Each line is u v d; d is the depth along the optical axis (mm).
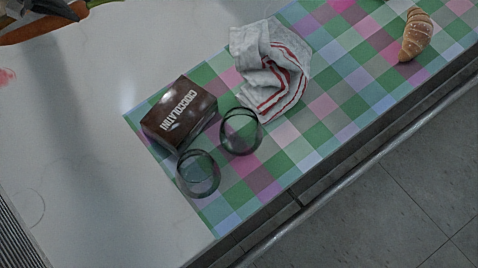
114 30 1190
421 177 2020
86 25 1195
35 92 1133
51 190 1051
